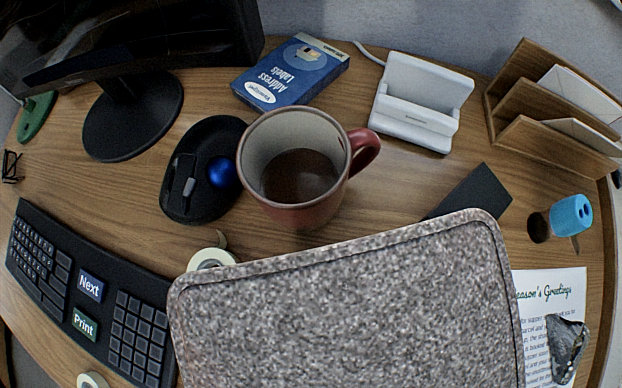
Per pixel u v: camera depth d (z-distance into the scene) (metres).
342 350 0.059
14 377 0.641
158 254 0.244
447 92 0.235
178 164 0.221
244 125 0.265
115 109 0.291
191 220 0.220
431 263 0.065
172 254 0.244
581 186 0.253
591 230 0.231
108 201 0.265
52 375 0.181
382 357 0.058
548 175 0.260
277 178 0.232
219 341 0.060
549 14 0.181
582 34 0.172
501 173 0.263
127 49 0.160
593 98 0.169
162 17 0.134
